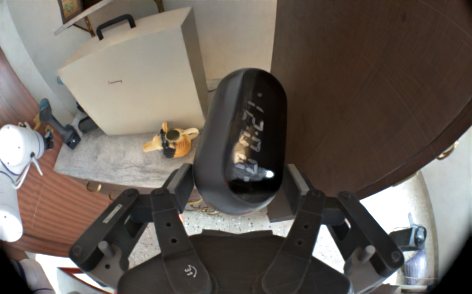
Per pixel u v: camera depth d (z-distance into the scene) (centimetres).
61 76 27.8
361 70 17.9
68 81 29.9
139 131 51.5
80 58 26.3
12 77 19.3
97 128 53.6
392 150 12.9
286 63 49.2
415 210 68.9
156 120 47.7
